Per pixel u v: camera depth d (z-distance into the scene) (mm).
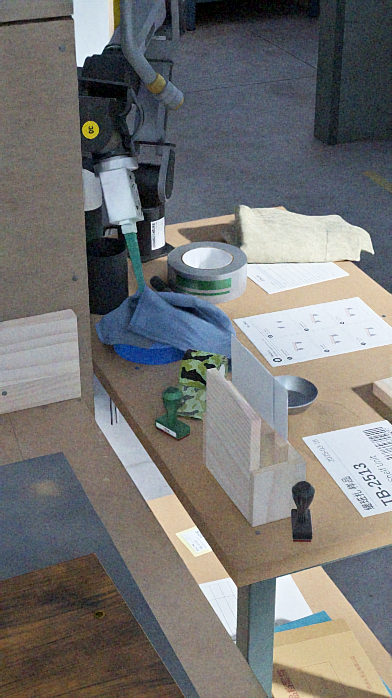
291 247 1904
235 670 1105
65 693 1050
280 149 4607
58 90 1351
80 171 1410
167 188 1875
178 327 1648
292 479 1313
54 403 1510
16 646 1101
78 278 1477
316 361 1643
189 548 2157
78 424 1467
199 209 4087
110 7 4170
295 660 1838
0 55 1306
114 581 1207
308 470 1417
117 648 1099
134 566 1233
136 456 2793
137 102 1605
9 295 1449
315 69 5546
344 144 4657
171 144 1869
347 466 1423
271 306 1786
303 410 1524
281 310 1775
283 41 5970
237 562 1270
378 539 1323
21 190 1391
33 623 1128
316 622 1918
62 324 1461
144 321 1655
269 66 5587
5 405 1483
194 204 4126
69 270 1466
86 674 1070
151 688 1055
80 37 3580
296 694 1777
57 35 1321
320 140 4694
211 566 2114
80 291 1486
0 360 1450
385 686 1796
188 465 1426
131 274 1881
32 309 1471
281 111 5009
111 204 1601
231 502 1362
